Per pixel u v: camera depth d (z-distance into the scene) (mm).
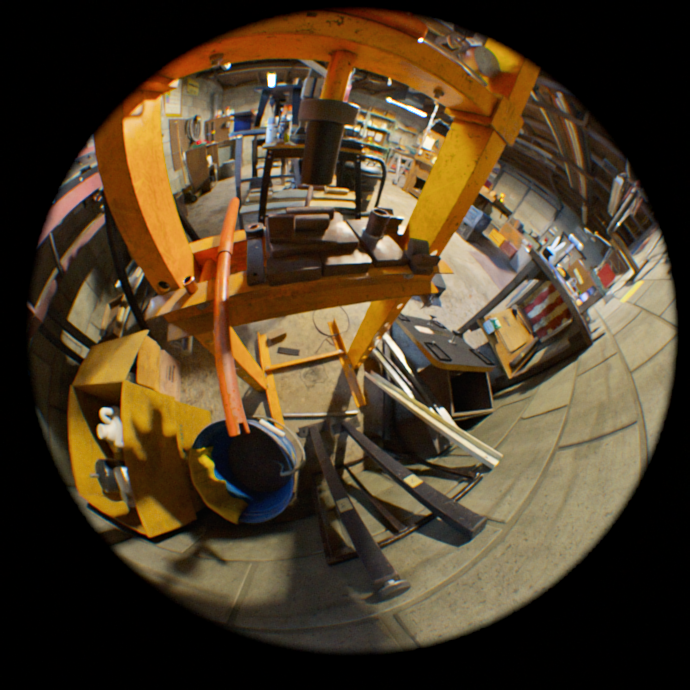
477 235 2295
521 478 164
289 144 562
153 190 80
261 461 514
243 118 514
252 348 851
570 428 159
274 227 188
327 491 516
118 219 56
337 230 250
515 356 920
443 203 239
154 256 124
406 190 3030
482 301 1528
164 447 251
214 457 393
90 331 309
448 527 157
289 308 280
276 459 535
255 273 215
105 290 449
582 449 88
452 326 1232
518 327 1084
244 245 263
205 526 206
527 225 3388
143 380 373
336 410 794
